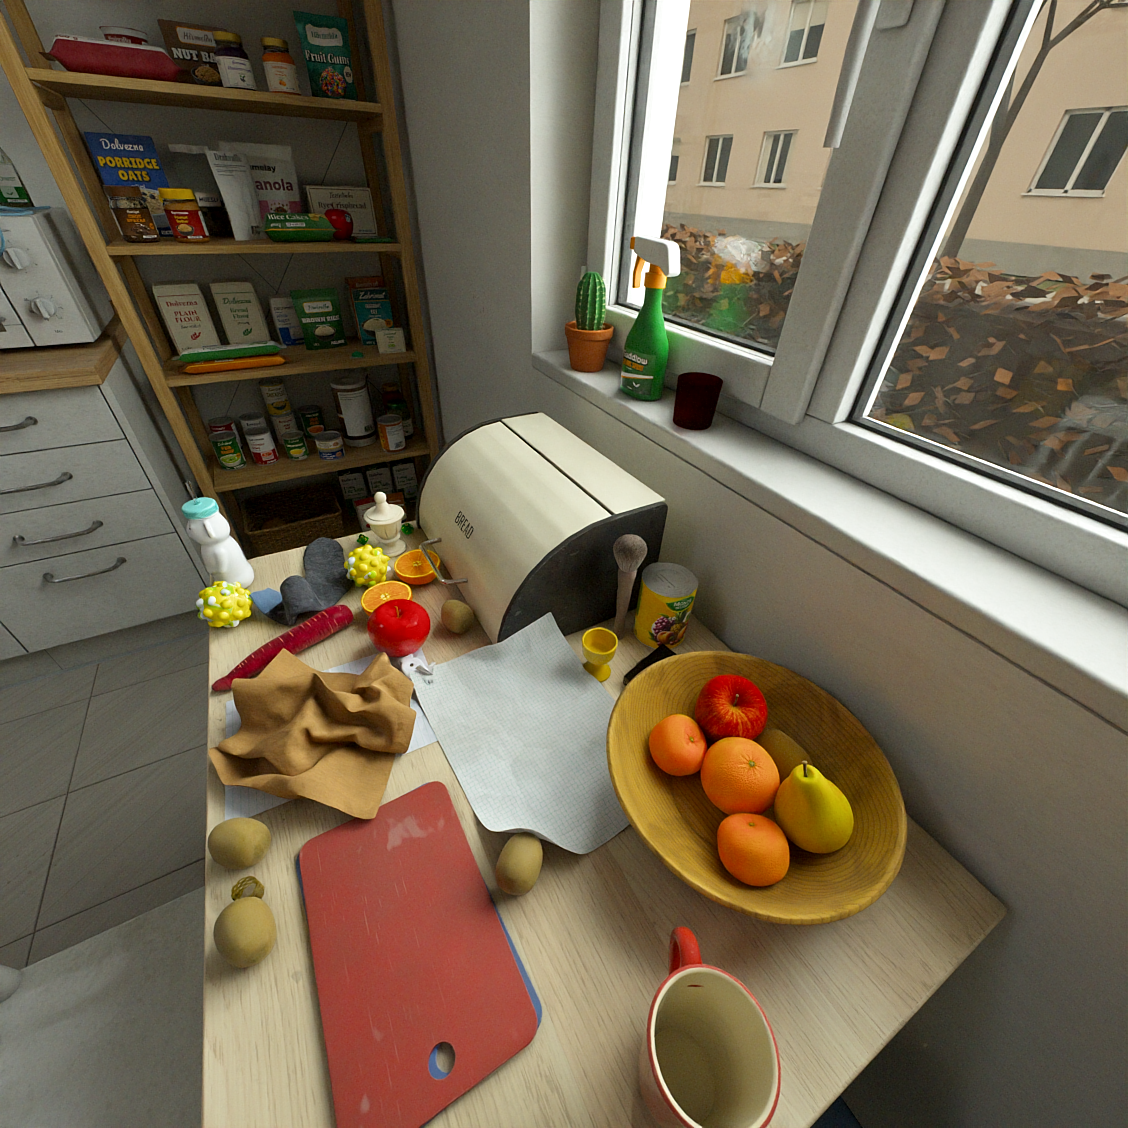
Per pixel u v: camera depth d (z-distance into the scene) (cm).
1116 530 44.4
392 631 62.8
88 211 111.5
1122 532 44.1
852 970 41.7
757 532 62.5
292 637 65.6
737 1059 32.9
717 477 66.1
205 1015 38.2
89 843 115.4
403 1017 37.9
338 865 46.1
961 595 44.2
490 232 105.1
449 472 82.6
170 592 150.0
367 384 181.4
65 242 122.5
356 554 75.7
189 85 108.6
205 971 40.3
